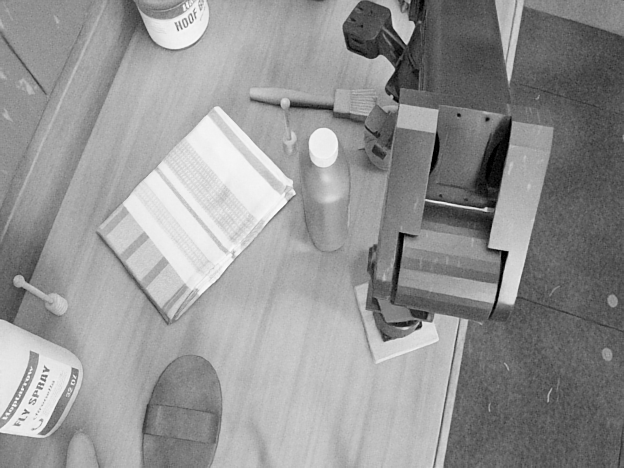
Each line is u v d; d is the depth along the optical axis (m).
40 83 0.232
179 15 0.786
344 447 0.668
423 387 0.686
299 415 0.681
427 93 0.307
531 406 1.527
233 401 0.688
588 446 1.489
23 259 0.717
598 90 1.823
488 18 0.382
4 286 0.690
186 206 0.758
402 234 0.341
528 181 0.299
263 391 0.691
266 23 0.860
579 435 1.499
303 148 0.614
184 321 0.720
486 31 0.369
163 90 0.828
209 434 0.646
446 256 0.322
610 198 1.706
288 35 0.852
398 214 0.316
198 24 0.826
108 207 0.773
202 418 0.644
